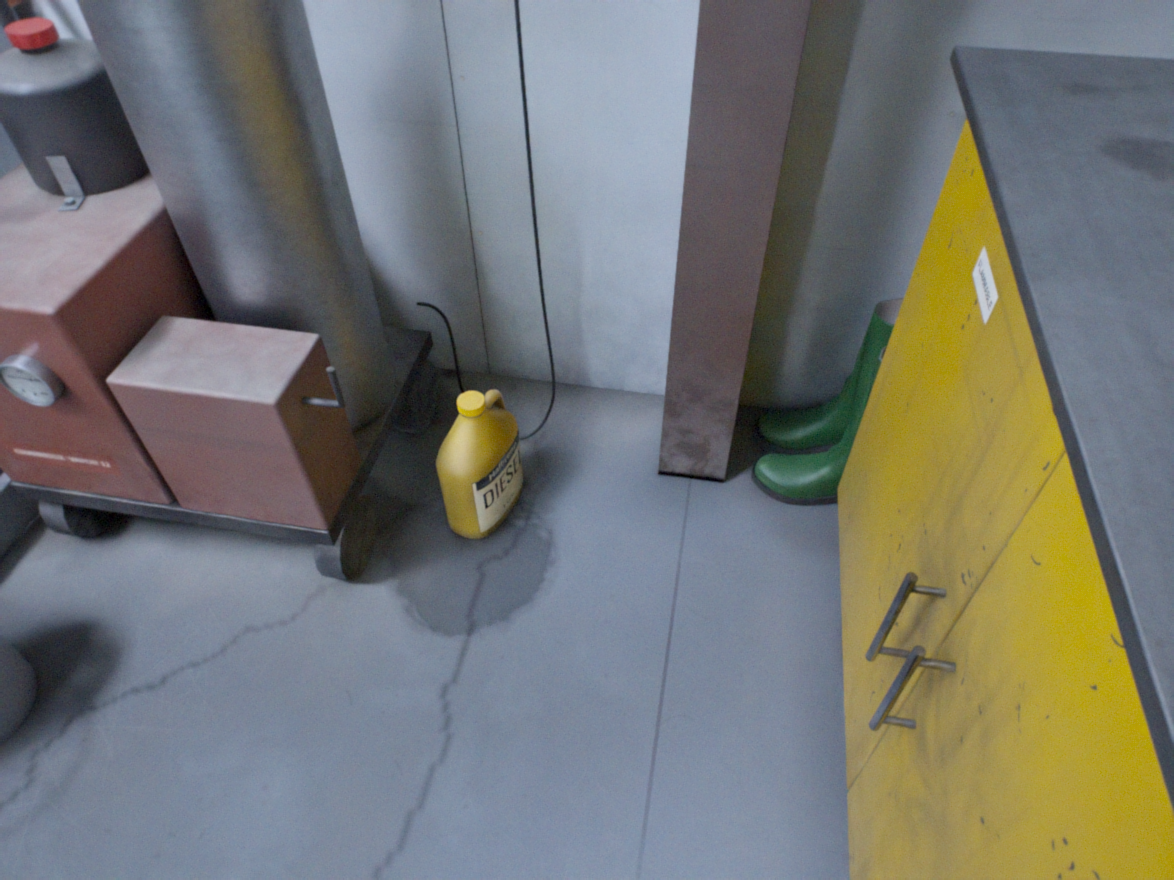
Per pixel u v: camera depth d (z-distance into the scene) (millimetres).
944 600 817
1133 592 427
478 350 1842
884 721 856
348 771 1259
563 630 1427
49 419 1240
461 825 1203
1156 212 683
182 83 992
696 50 1050
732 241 1245
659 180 1453
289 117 1081
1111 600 441
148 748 1287
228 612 1457
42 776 1257
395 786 1243
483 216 1578
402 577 1506
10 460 1350
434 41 1346
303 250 1202
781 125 1101
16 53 1171
